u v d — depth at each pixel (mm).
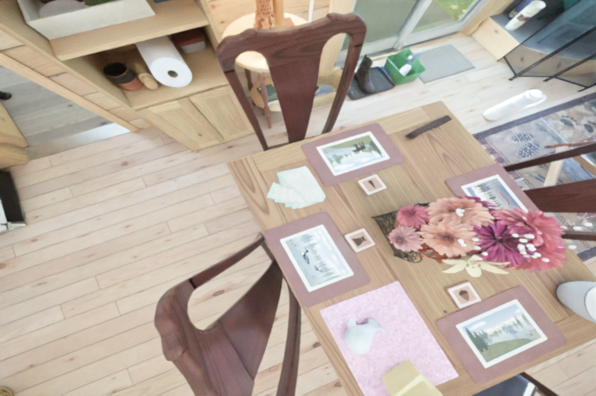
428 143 635
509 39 1543
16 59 798
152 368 1097
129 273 1215
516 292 525
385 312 510
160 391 1072
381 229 549
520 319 509
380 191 593
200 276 379
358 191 592
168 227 1286
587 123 1519
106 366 1096
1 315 1148
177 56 743
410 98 1561
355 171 602
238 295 1194
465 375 482
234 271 1227
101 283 1198
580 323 514
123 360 1104
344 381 475
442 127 650
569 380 1115
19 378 1076
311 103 668
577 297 477
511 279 538
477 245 313
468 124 1512
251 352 369
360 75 1503
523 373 632
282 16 794
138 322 1151
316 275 527
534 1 1393
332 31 442
